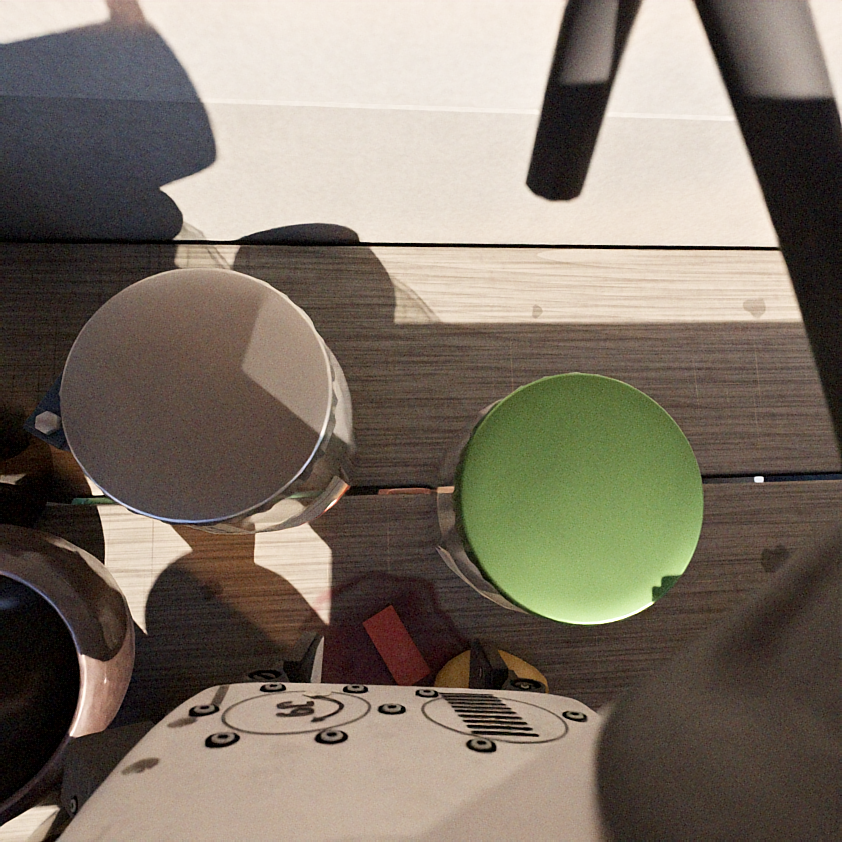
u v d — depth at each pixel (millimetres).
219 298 154
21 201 241
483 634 261
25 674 219
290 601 255
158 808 81
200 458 148
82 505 253
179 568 252
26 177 225
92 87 181
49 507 251
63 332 261
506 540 152
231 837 73
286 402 152
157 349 150
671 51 175
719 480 848
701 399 287
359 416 269
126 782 90
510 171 233
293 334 154
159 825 76
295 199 247
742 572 277
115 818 79
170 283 153
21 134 201
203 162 220
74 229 265
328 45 168
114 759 128
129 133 202
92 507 252
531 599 151
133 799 84
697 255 298
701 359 290
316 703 122
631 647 267
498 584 151
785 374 294
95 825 78
